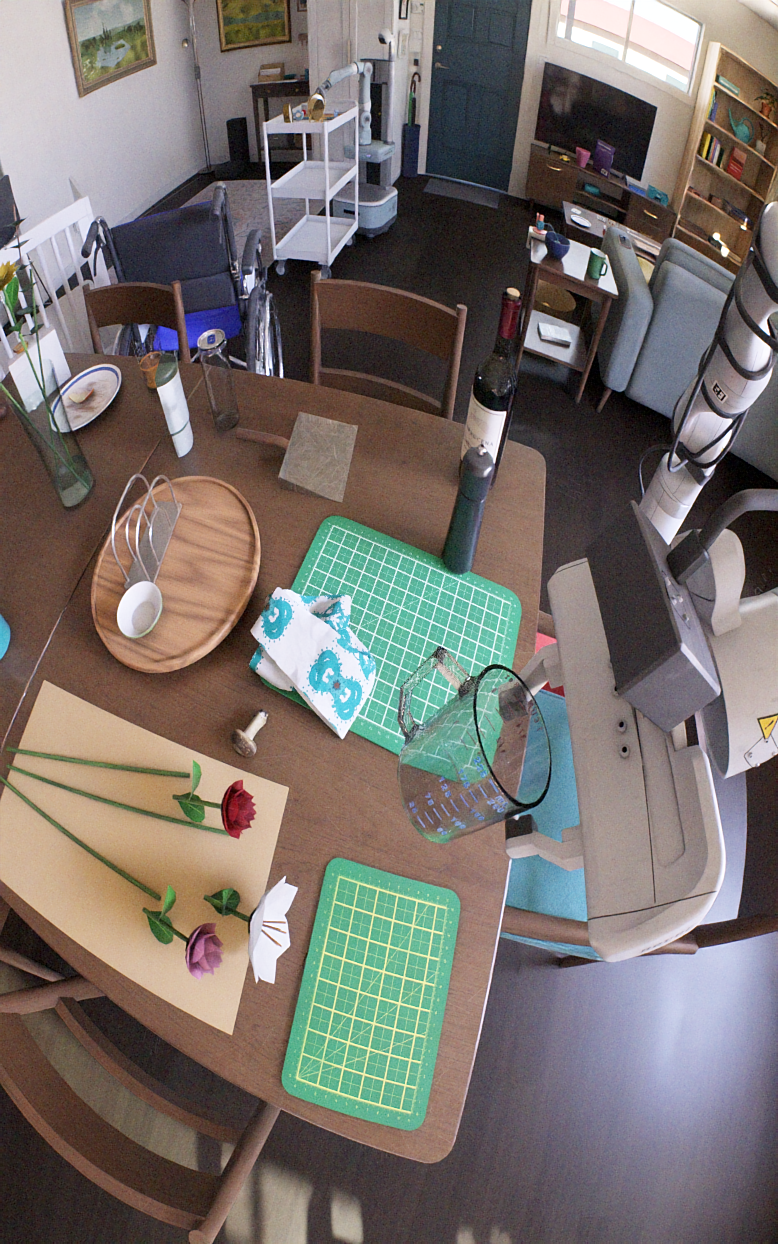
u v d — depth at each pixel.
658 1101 0.853
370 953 0.481
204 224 1.211
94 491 0.806
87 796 0.548
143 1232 0.702
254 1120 0.479
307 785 0.573
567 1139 0.849
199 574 0.677
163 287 1.005
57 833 0.525
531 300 1.879
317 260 2.542
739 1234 0.536
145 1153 0.355
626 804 0.199
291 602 0.617
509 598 0.696
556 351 2.061
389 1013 0.451
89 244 1.040
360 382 1.121
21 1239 0.578
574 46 2.492
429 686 0.631
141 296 1.047
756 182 2.402
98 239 1.100
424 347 1.009
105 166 2.972
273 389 0.926
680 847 0.173
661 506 0.734
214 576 0.676
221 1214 0.296
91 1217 0.690
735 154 2.290
